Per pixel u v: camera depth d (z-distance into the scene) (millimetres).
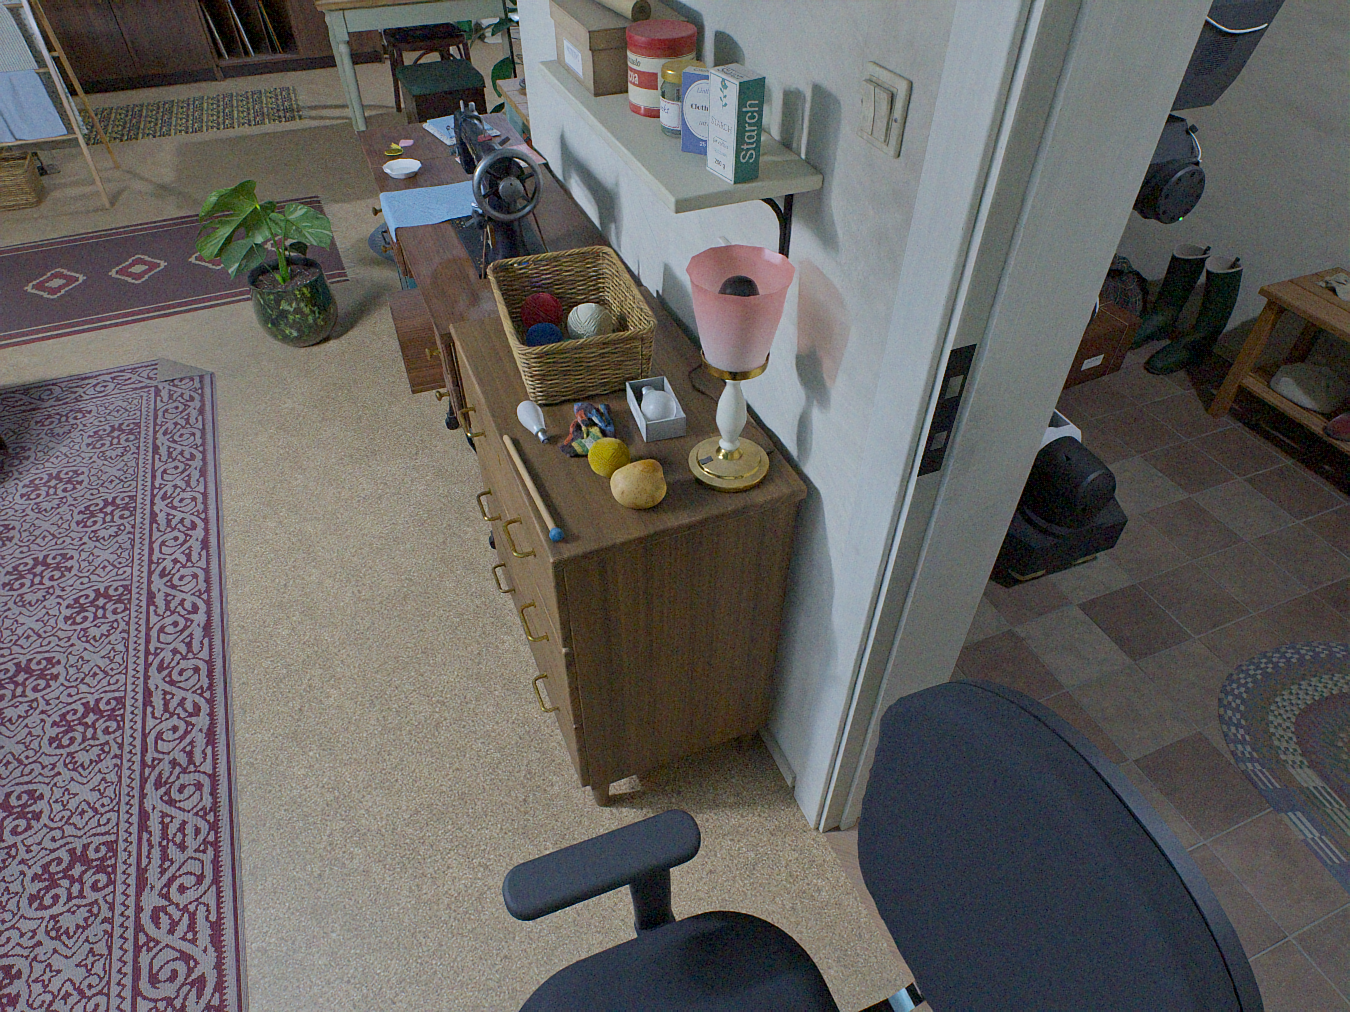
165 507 2451
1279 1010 1526
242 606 2192
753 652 1604
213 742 1898
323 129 4645
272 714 1959
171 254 3575
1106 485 2065
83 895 1653
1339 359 2707
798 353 1291
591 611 1339
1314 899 1668
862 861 1079
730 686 1652
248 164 4288
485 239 1819
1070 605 2214
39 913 1628
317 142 4508
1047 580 2275
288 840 1742
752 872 1700
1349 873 1702
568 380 1449
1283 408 2591
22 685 2005
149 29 4908
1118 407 2841
